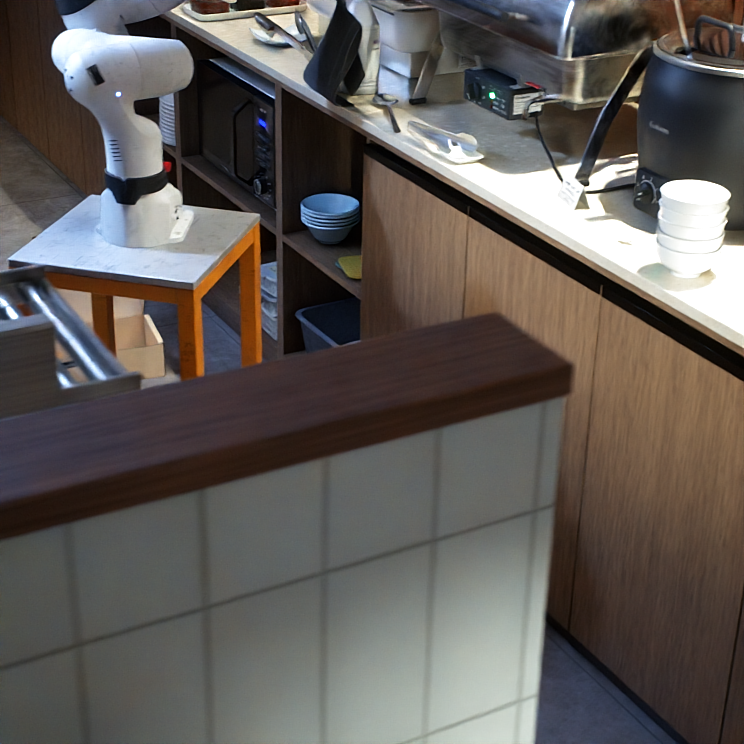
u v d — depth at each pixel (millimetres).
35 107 5630
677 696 2692
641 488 2660
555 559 2969
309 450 813
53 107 5420
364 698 919
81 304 4127
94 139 5066
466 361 887
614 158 3059
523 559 940
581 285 2697
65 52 2934
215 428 805
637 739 2774
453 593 921
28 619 771
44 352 1367
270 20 3780
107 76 2742
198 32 3992
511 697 989
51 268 2829
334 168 3880
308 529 841
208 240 2955
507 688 983
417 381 861
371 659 909
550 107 3379
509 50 3015
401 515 872
